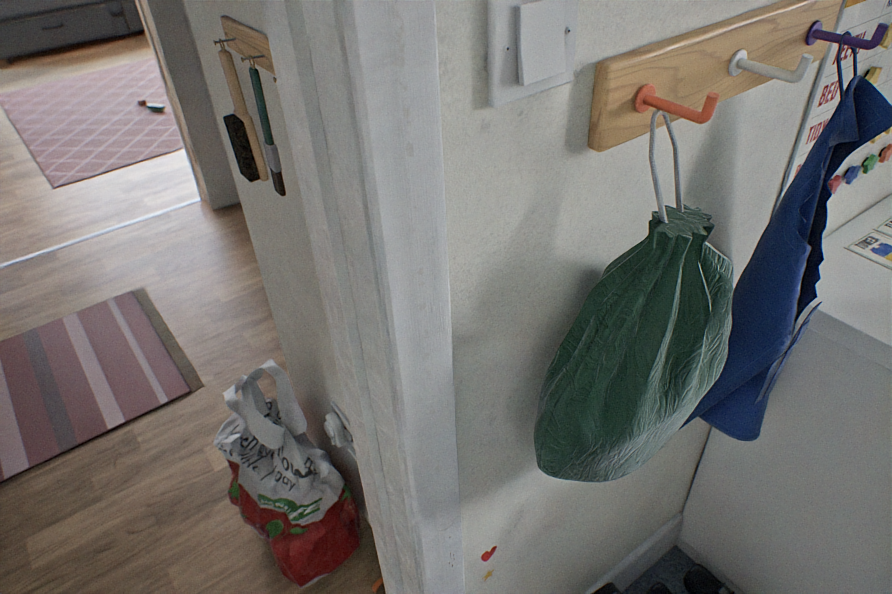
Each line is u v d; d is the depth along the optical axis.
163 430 1.816
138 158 3.238
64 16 4.624
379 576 1.438
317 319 1.180
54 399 1.923
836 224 1.098
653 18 0.551
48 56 4.716
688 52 0.575
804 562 1.165
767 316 0.807
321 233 0.523
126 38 4.999
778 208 0.772
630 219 0.688
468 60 0.454
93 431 1.817
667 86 0.581
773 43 0.654
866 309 0.931
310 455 1.387
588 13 0.501
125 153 3.293
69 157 3.285
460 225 0.533
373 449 0.687
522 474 0.837
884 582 1.037
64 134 3.526
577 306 0.711
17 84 4.247
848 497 1.028
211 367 2.012
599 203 0.639
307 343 1.321
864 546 1.041
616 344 0.591
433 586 0.818
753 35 0.624
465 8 0.431
